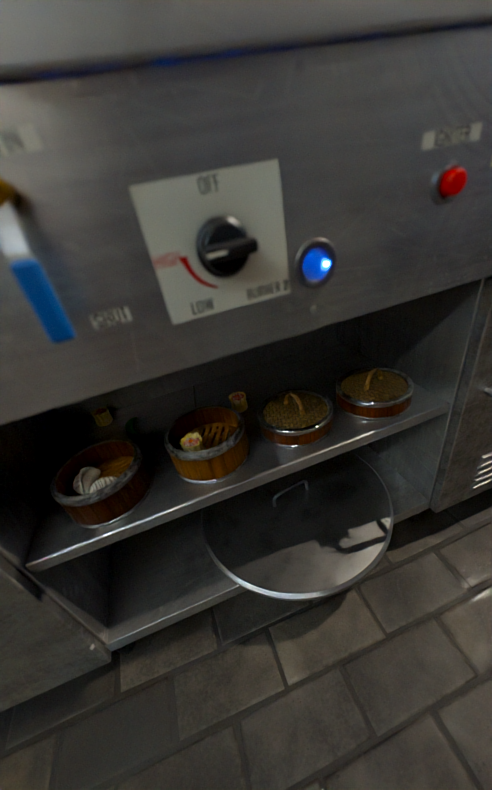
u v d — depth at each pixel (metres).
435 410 0.530
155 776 0.490
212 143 0.245
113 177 0.236
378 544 0.601
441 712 0.494
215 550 0.651
